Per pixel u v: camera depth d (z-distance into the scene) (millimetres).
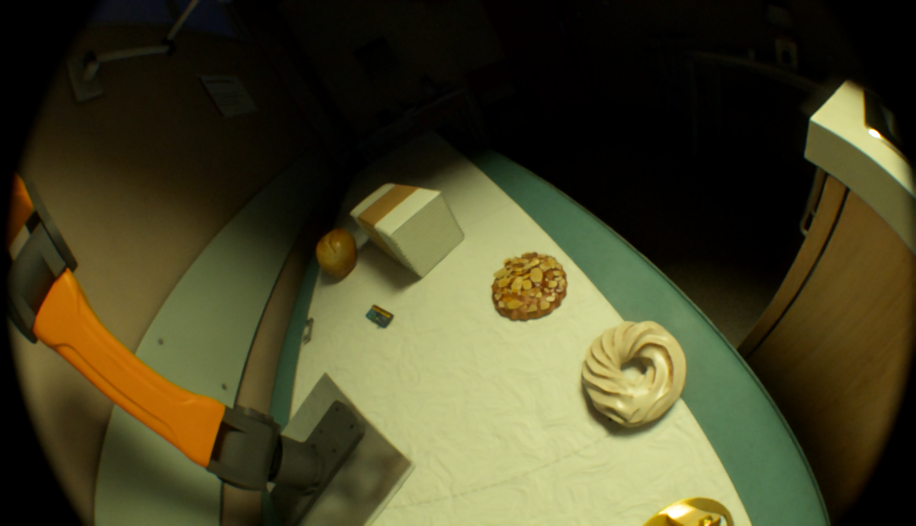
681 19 848
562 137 2207
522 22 1872
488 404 242
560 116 2608
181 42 298
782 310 123
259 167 686
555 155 2004
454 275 397
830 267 61
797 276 100
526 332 282
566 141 2116
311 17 1384
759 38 416
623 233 1176
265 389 410
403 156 1087
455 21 1748
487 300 337
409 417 265
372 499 195
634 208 1249
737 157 1005
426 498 192
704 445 123
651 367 180
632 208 1256
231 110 580
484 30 1849
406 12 1603
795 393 101
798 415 90
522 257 345
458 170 685
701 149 1302
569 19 1832
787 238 632
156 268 259
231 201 519
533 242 374
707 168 1169
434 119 1970
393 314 390
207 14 440
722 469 100
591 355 208
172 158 328
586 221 357
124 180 194
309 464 214
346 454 238
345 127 2046
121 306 169
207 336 324
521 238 391
